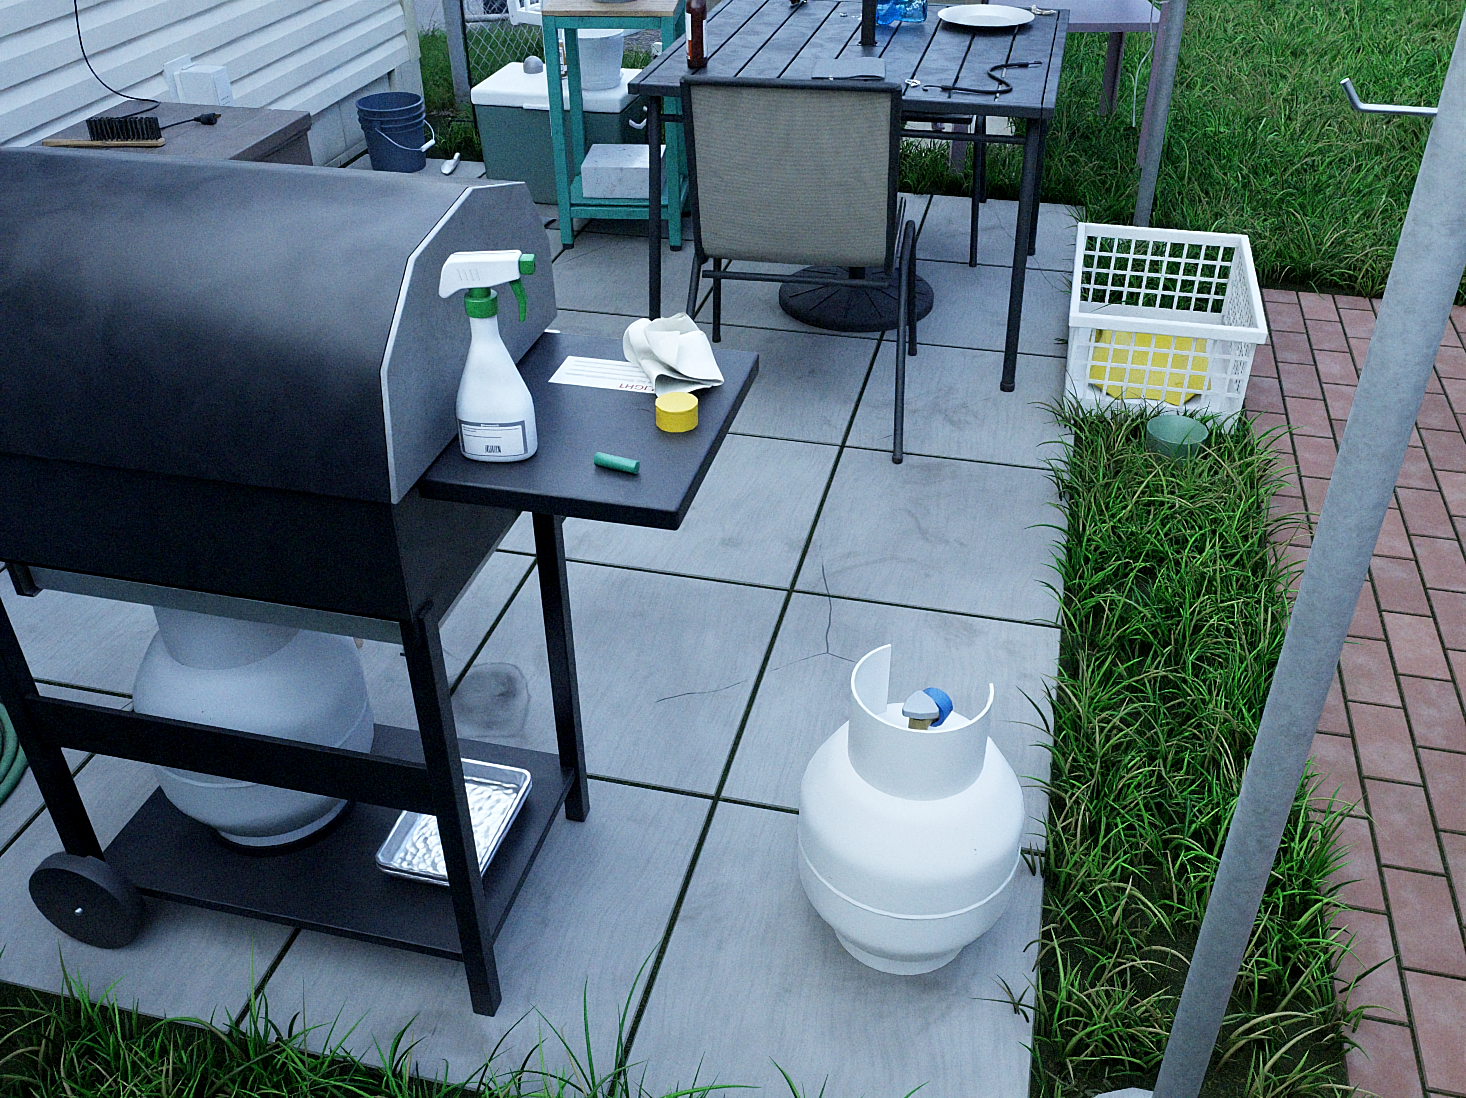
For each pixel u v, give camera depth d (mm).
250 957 1924
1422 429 3179
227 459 1351
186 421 1344
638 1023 1827
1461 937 1932
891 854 1700
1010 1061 1769
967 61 3276
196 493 1400
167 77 3864
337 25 4723
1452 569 2698
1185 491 2838
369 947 1936
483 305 1307
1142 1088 1737
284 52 4427
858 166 2755
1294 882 1953
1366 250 3922
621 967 1902
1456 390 3344
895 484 2994
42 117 3415
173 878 1892
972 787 1725
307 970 1903
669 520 1329
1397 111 915
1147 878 2033
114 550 1479
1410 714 2334
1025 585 2667
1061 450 3113
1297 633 1151
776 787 2200
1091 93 5266
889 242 2876
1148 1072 1754
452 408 1420
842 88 2621
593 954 1922
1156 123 3969
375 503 1346
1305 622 1139
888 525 2854
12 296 1362
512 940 1944
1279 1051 1698
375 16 4988
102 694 2415
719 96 2692
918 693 1747
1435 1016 1819
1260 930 1847
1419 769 2223
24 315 1353
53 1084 1757
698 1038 1803
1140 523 2825
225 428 1336
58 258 1364
